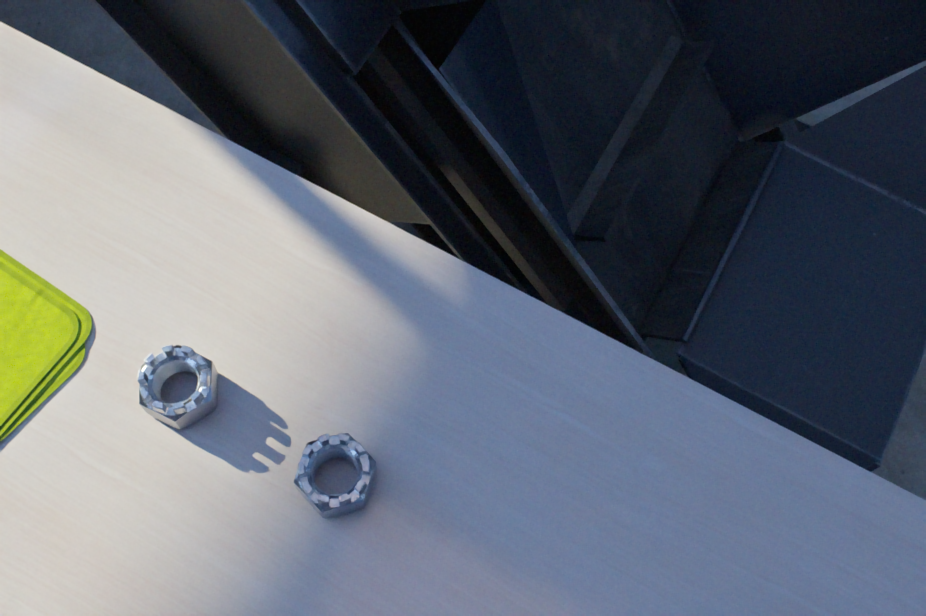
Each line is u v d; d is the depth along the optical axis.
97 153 0.749
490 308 0.716
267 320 0.704
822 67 1.500
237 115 1.242
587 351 0.708
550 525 0.659
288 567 0.640
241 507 0.653
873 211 1.515
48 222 0.725
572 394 0.695
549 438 0.682
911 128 1.505
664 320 1.434
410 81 1.117
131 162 0.747
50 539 0.639
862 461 1.346
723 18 1.444
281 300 0.711
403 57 1.106
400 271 0.724
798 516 0.670
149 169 0.746
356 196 1.272
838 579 0.655
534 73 1.255
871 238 1.497
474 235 1.192
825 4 1.428
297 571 0.639
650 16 1.410
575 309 1.427
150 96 1.789
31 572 0.630
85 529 0.642
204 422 0.673
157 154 0.751
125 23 1.132
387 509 0.657
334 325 0.705
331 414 0.680
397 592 0.637
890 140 1.514
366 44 1.032
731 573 0.653
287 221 0.735
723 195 1.525
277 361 0.693
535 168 1.047
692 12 1.438
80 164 0.744
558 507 0.664
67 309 0.695
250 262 0.721
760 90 1.529
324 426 0.677
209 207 0.736
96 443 0.664
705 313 1.432
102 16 1.851
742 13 1.439
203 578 0.634
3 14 1.841
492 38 0.983
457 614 0.634
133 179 0.742
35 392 0.672
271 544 0.645
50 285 0.704
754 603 0.646
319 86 1.018
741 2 1.426
